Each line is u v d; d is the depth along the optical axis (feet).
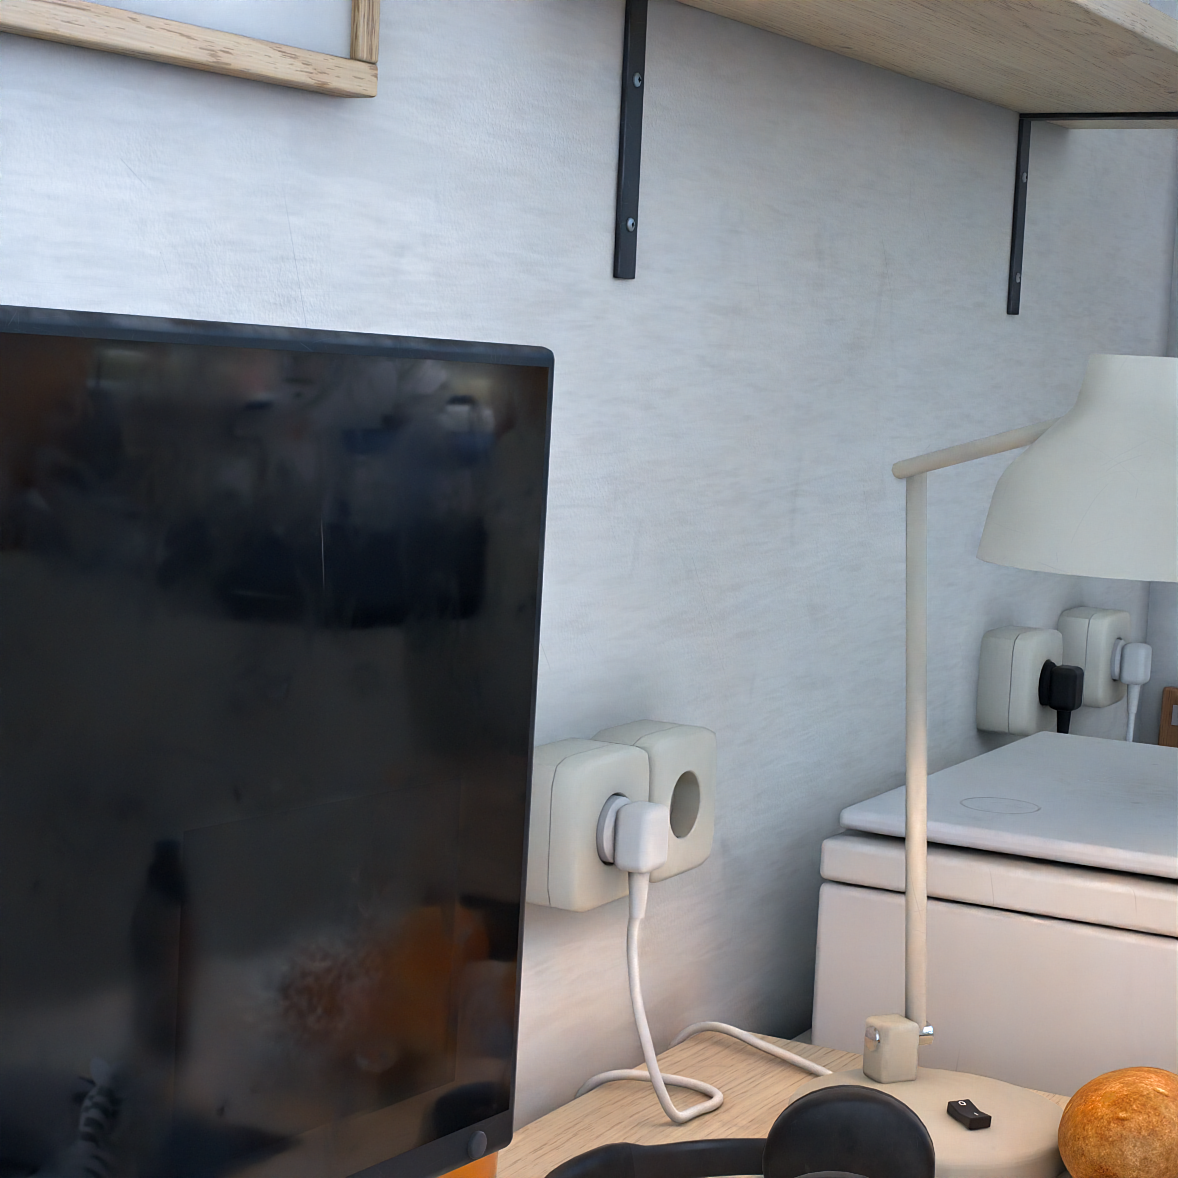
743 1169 3.720
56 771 2.300
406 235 3.649
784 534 5.013
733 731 4.879
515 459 2.926
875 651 5.535
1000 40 4.687
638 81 4.219
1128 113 5.920
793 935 5.261
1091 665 6.712
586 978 4.407
